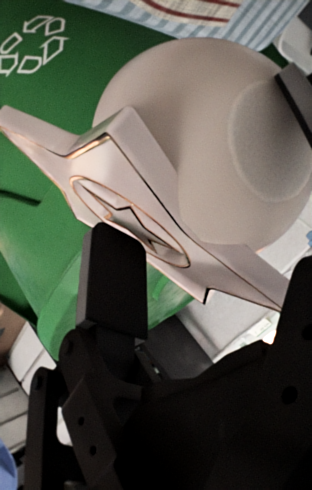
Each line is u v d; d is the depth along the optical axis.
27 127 0.120
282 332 0.056
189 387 0.074
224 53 0.097
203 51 0.097
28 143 0.125
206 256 0.113
